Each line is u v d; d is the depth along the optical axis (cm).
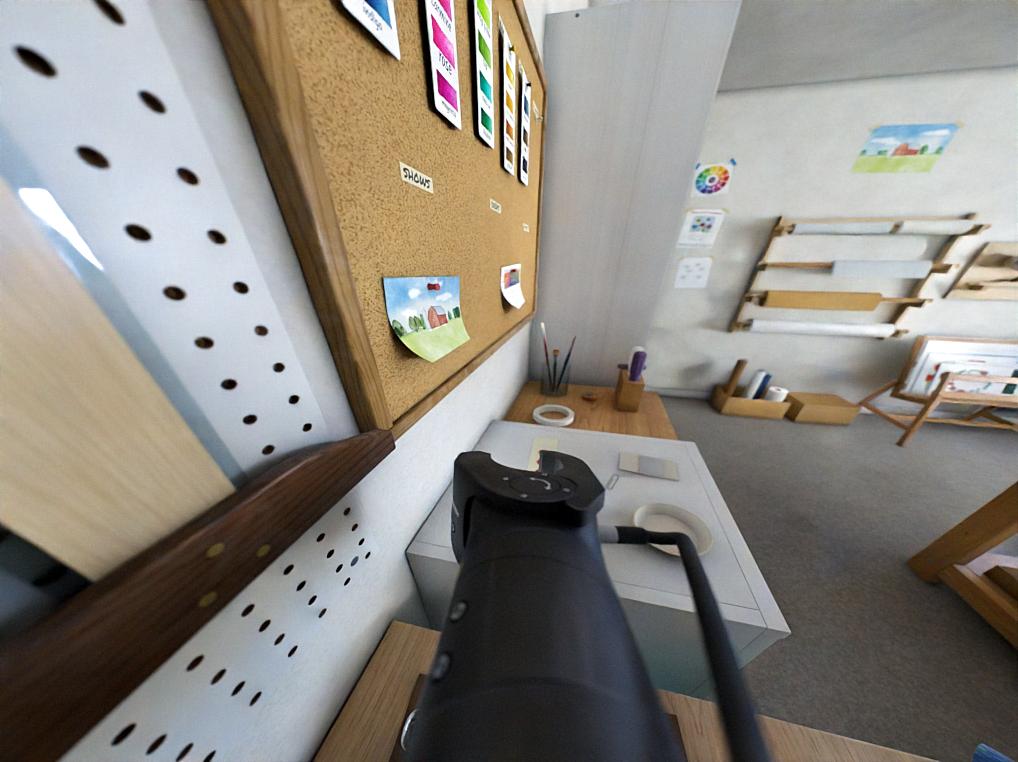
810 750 28.2
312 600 21.6
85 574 9.9
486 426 66.5
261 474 16.4
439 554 38.3
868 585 116.8
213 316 13.2
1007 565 110.5
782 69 149.3
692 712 30.5
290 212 17.5
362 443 20.4
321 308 20.7
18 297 8.0
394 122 23.5
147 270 11.1
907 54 137.8
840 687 88.9
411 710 30.3
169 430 11.4
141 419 10.6
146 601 10.6
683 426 226.4
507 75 41.8
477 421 59.8
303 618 20.8
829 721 82.3
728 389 248.4
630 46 61.6
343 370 23.4
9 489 8.3
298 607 20.3
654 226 77.0
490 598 10.0
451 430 47.7
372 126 21.5
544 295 92.2
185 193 11.8
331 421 23.9
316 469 17.0
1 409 8.0
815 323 210.5
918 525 143.3
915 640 100.0
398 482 34.9
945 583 117.7
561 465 21.0
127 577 10.3
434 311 33.8
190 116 11.6
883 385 234.5
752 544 133.2
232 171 15.2
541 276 89.4
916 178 172.3
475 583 11.2
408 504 38.0
